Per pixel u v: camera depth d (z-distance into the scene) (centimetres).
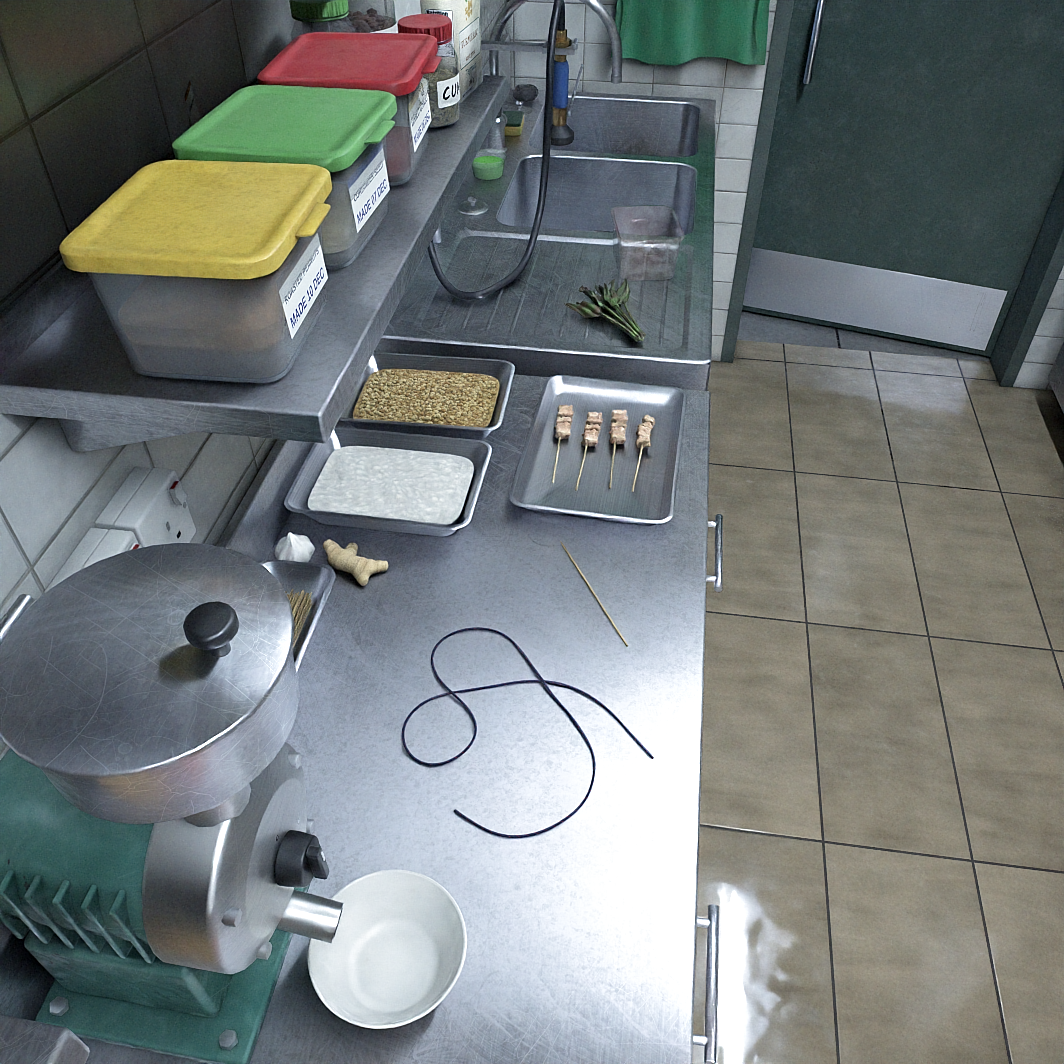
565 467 135.7
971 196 284.1
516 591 118.0
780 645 223.9
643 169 222.4
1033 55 253.6
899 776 197.1
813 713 209.3
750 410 294.4
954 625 228.1
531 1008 81.1
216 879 62.3
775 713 209.3
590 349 159.4
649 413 145.3
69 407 68.8
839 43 269.8
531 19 250.3
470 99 113.6
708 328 164.3
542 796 96.6
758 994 164.6
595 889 89.1
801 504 261.4
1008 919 173.9
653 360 157.5
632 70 255.3
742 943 171.4
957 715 208.5
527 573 120.3
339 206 85.1
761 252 321.3
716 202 277.5
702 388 159.8
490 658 110.1
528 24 251.3
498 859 91.5
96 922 64.6
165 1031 78.2
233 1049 77.2
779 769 198.7
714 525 143.3
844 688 214.3
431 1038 79.3
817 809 191.6
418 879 84.2
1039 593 235.8
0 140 67.5
